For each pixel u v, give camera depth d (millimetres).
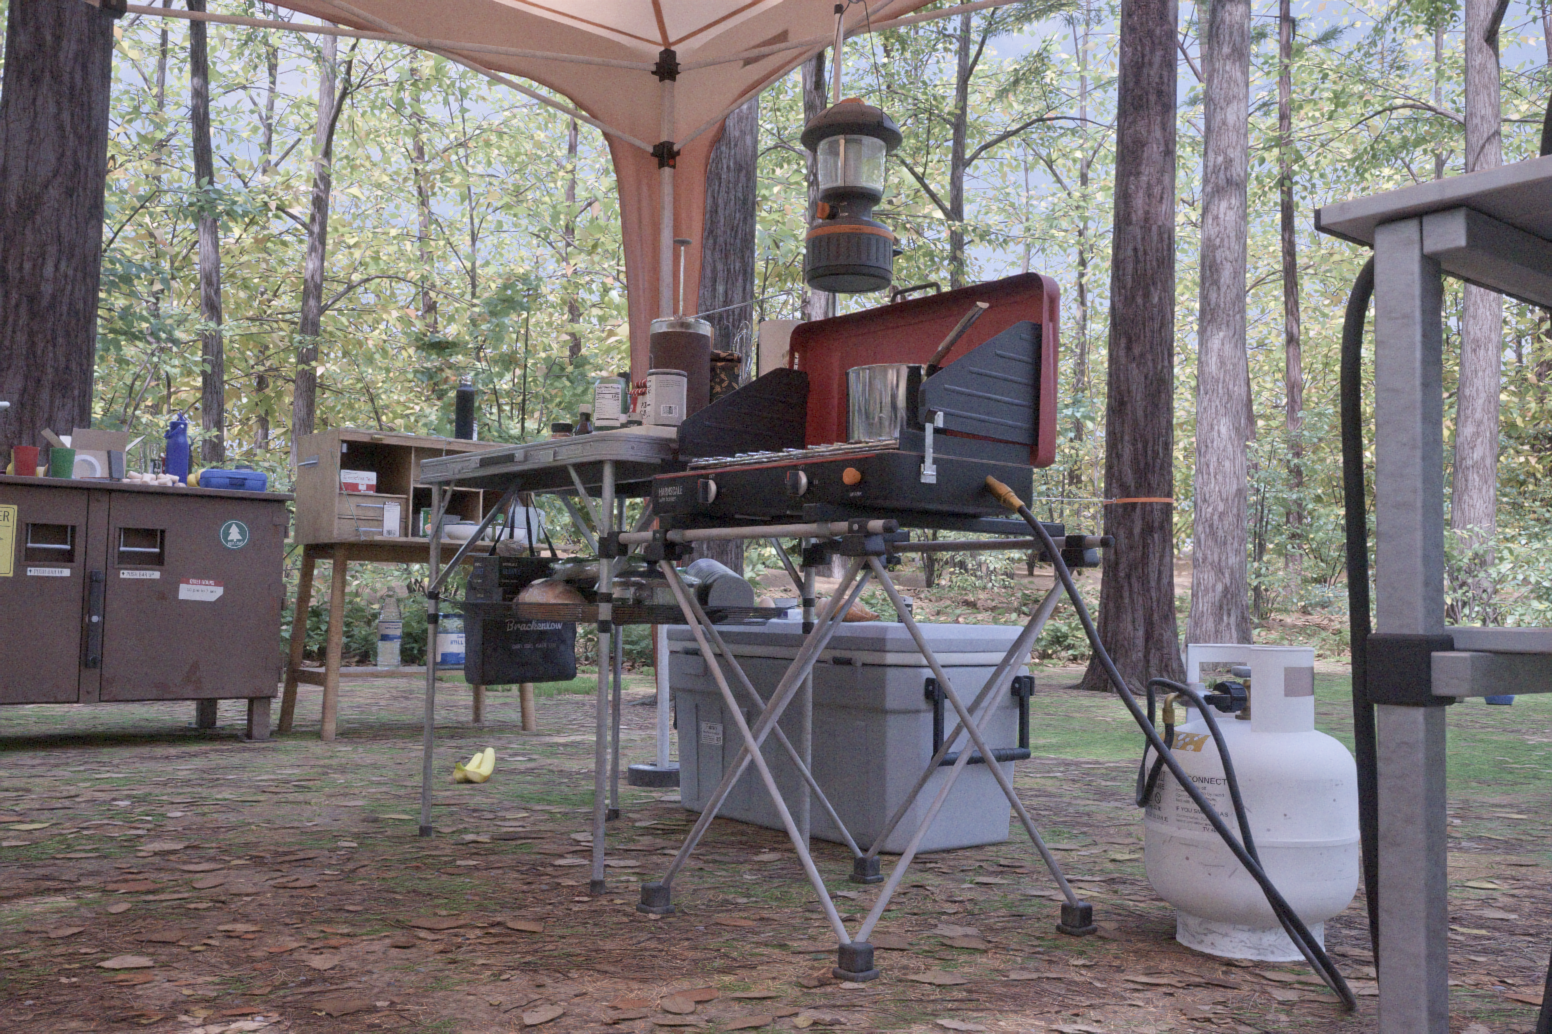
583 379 11444
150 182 31598
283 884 2414
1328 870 2003
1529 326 48588
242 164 29426
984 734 2943
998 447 2059
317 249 29719
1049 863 2135
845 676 2895
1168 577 8770
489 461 2728
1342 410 826
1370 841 801
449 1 3631
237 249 28168
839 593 1965
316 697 6951
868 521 1913
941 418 1984
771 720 2422
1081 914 2167
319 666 9490
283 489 17971
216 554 4681
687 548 2253
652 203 4014
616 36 3938
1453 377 43526
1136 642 8680
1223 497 12421
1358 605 811
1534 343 49616
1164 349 8888
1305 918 2010
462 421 5455
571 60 3801
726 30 3867
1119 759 4757
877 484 1928
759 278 42061
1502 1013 1770
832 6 3513
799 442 2586
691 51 3995
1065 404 24727
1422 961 679
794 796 3057
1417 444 695
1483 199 676
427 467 2961
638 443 2434
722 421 2475
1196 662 2230
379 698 6955
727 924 2185
